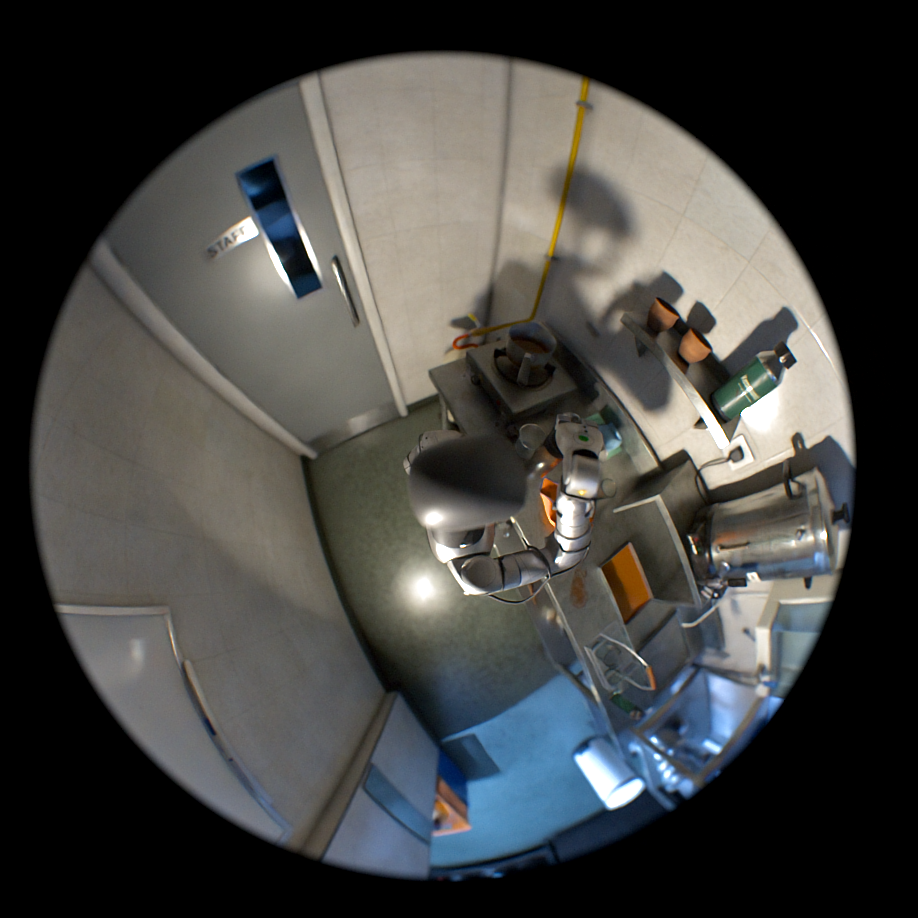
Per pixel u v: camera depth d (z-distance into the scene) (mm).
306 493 1479
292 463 1435
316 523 1438
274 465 1187
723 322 214
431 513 229
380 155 296
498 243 776
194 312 431
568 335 771
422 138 264
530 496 669
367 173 348
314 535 1336
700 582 278
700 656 394
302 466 1580
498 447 239
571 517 310
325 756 342
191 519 477
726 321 204
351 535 1474
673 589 458
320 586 1110
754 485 249
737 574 207
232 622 454
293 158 192
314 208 393
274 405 1082
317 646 785
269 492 1039
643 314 363
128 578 174
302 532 1210
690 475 440
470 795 599
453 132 252
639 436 624
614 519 624
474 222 655
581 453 315
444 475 221
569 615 530
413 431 1744
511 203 543
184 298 359
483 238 743
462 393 814
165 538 345
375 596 1322
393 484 1597
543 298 774
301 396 1145
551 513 629
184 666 198
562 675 1042
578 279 566
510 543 1216
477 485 216
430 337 1226
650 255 292
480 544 380
